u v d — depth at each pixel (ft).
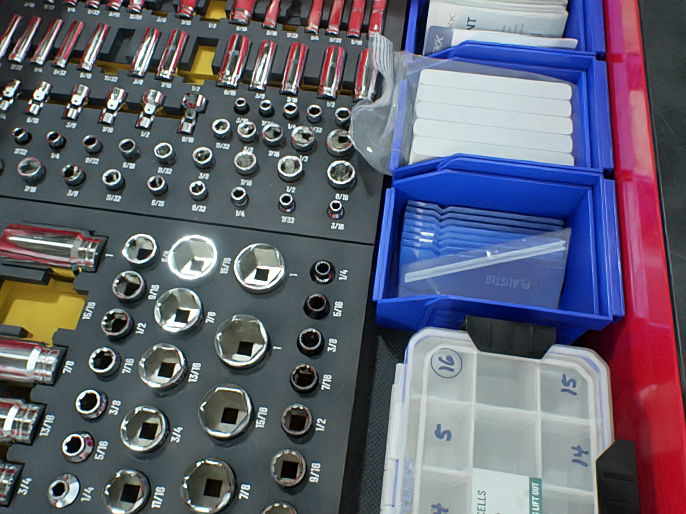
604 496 0.906
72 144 1.456
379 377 1.297
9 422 1.123
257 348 1.257
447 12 1.589
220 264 1.307
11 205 1.377
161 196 1.387
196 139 1.462
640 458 0.987
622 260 1.159
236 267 1.274
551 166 1.249
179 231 1.345
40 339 1.285
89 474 1.110
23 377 1.172
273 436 1.140
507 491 0.920
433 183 1.327
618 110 1.284
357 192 1.390
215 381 1.188
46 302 1.335
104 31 1.618
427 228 1.364
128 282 1.293
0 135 1.468
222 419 1.201
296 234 1.345
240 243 1.330
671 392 0.917
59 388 1.184
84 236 1.308
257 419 1.154
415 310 1.224
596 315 1.097
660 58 1.181
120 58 1.622
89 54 1.573
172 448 1.131
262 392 1.178
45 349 1.195
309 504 1.085
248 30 1.630
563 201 1.315
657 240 1.027
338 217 1.360
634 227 1.125
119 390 1.181
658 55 1.185
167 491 1.096
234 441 1.136
